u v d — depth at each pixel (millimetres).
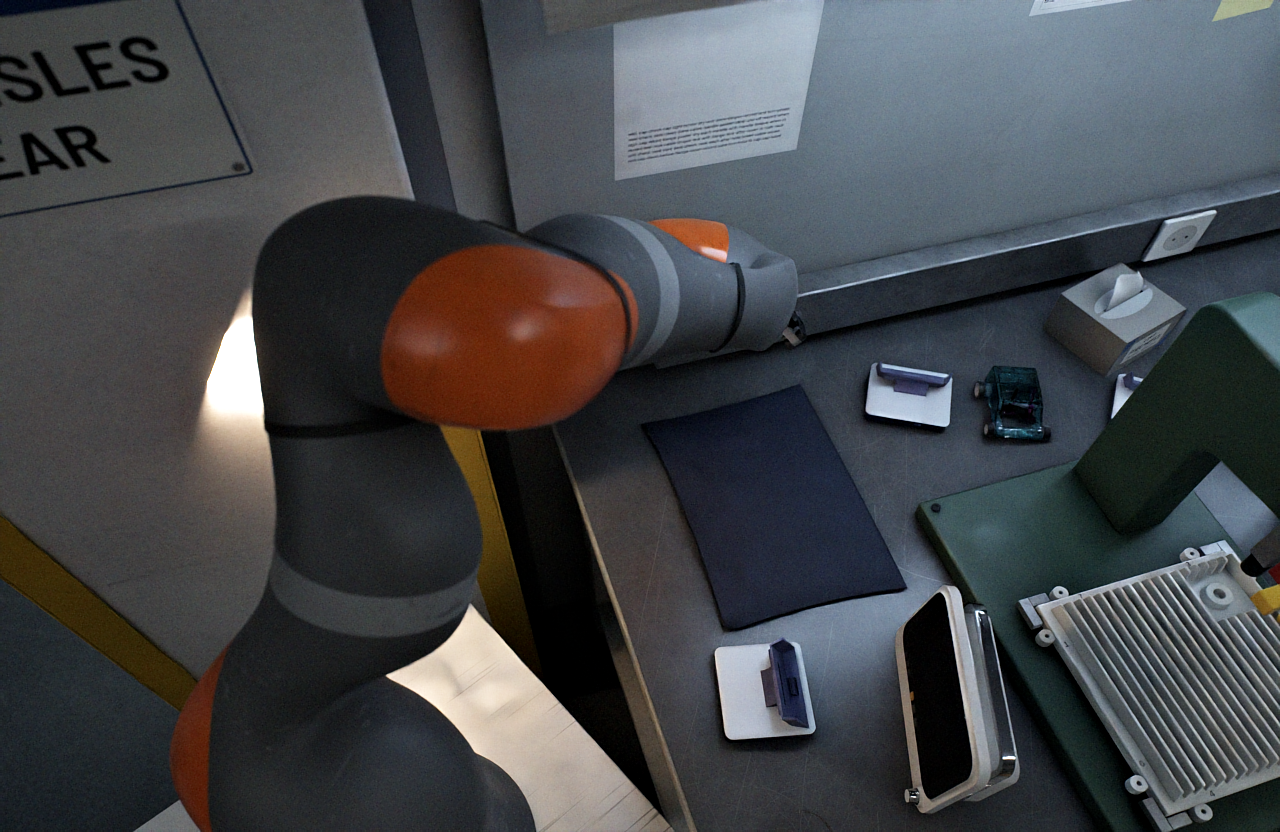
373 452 617
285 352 587
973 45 1059
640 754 1849
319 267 556
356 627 622
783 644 1071
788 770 1025
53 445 890
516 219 1067
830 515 1200
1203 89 1236
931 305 1386
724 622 1117
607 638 1796
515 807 1041
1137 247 1424
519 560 1792
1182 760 960
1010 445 1286
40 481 925
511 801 1040
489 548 1291
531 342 536
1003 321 1423
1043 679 1059
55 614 1110
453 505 643
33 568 1026
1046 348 1392
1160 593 1064
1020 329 1414
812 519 1194
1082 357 1376
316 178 738
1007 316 1429
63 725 1869
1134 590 1066
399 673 1177
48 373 817
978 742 889
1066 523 1180
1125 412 1099
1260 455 926
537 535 1741
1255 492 945
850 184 1184
